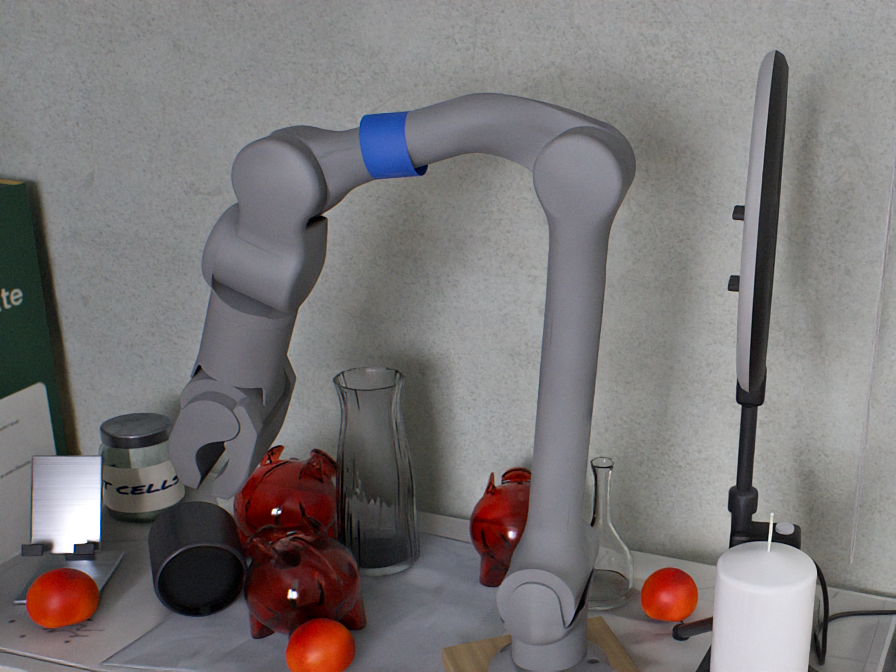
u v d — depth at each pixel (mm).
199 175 1315
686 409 1297
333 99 1253
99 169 1337
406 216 1283
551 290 939
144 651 1095
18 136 1343
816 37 1135
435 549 1311
